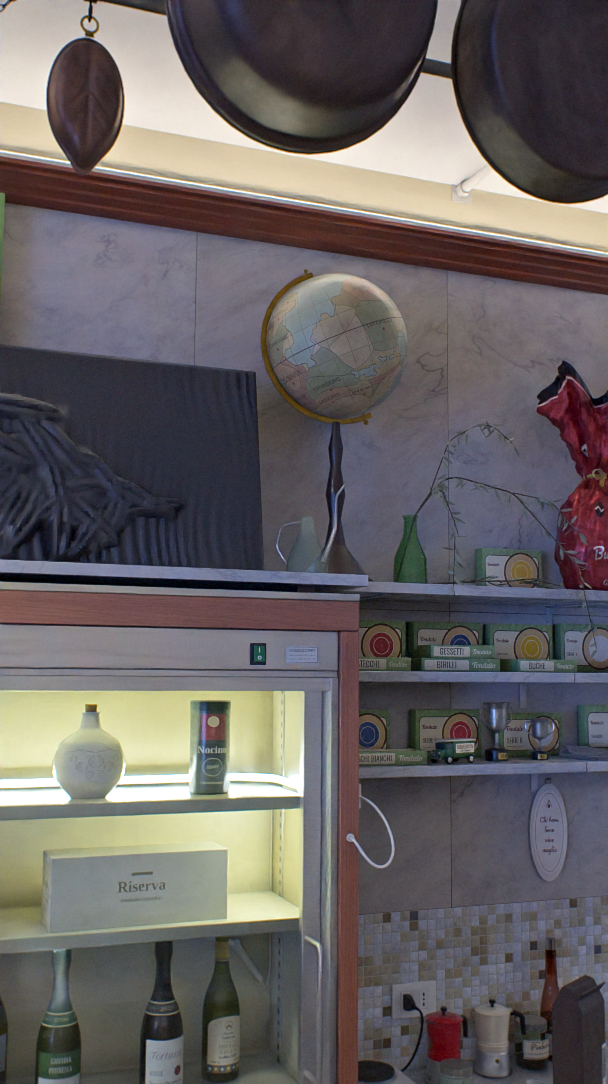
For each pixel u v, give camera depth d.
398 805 2.694
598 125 1.059
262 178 2.748
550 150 1.044
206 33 0.947
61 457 2.256
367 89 0.960
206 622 2.128
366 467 2.764
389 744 2.655
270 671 2.180
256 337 2.696
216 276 2.676
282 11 0.921
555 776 2.860
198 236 2.671
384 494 2.774
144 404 2.378
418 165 2.859
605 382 3.054
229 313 2.678
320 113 0.970
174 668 2.109
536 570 2.851
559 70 1.038
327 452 2.731
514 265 2.958
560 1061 2.357
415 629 2.706
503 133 1.047
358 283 2.466
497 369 2.934
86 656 2.051
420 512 2.805
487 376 2.920
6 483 2.199
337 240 2.783
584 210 3.093
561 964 2.807
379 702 2.706
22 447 2.227
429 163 2.855
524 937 2.777
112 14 2.307
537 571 2.852
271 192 2.753
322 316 2.407
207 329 2.653
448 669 2.567
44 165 2.506
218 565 2.332
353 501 2.741
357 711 2.220
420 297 2.874
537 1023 2.642
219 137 2.703
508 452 2.918
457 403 2.879
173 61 2.450
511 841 2.794
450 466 2.851
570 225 3.070
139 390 2.384
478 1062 2.596
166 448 2.367
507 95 1.022
